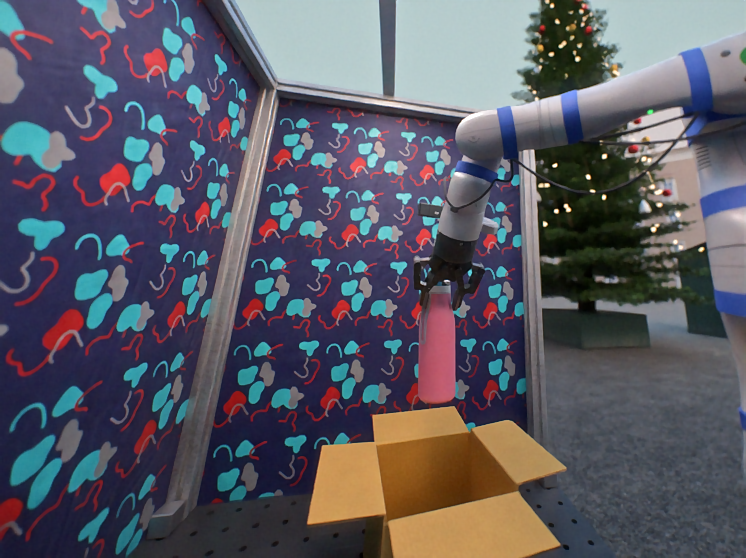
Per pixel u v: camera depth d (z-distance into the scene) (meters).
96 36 0.383
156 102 0.483
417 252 0.842
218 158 0.659
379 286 0.797
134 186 0.455
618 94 0.357
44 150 0.337
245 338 0.702
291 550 0.517
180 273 0.569
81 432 0.404
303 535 0.548
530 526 0.371
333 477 0.440
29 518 0.351
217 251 0.682
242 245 0.715
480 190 0.458
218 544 0.525
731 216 0.306
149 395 0.517
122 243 0.443
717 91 0.312
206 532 0.550
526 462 0.493
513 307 0.864
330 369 0.725
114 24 0.405
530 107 0.405
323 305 0.756
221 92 0.651
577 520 0.600
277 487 0.648
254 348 0.701
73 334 0.384
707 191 0.347
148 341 0.505
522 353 0.837
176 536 0.540
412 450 0.572
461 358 0.798
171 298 0.551
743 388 0.312
